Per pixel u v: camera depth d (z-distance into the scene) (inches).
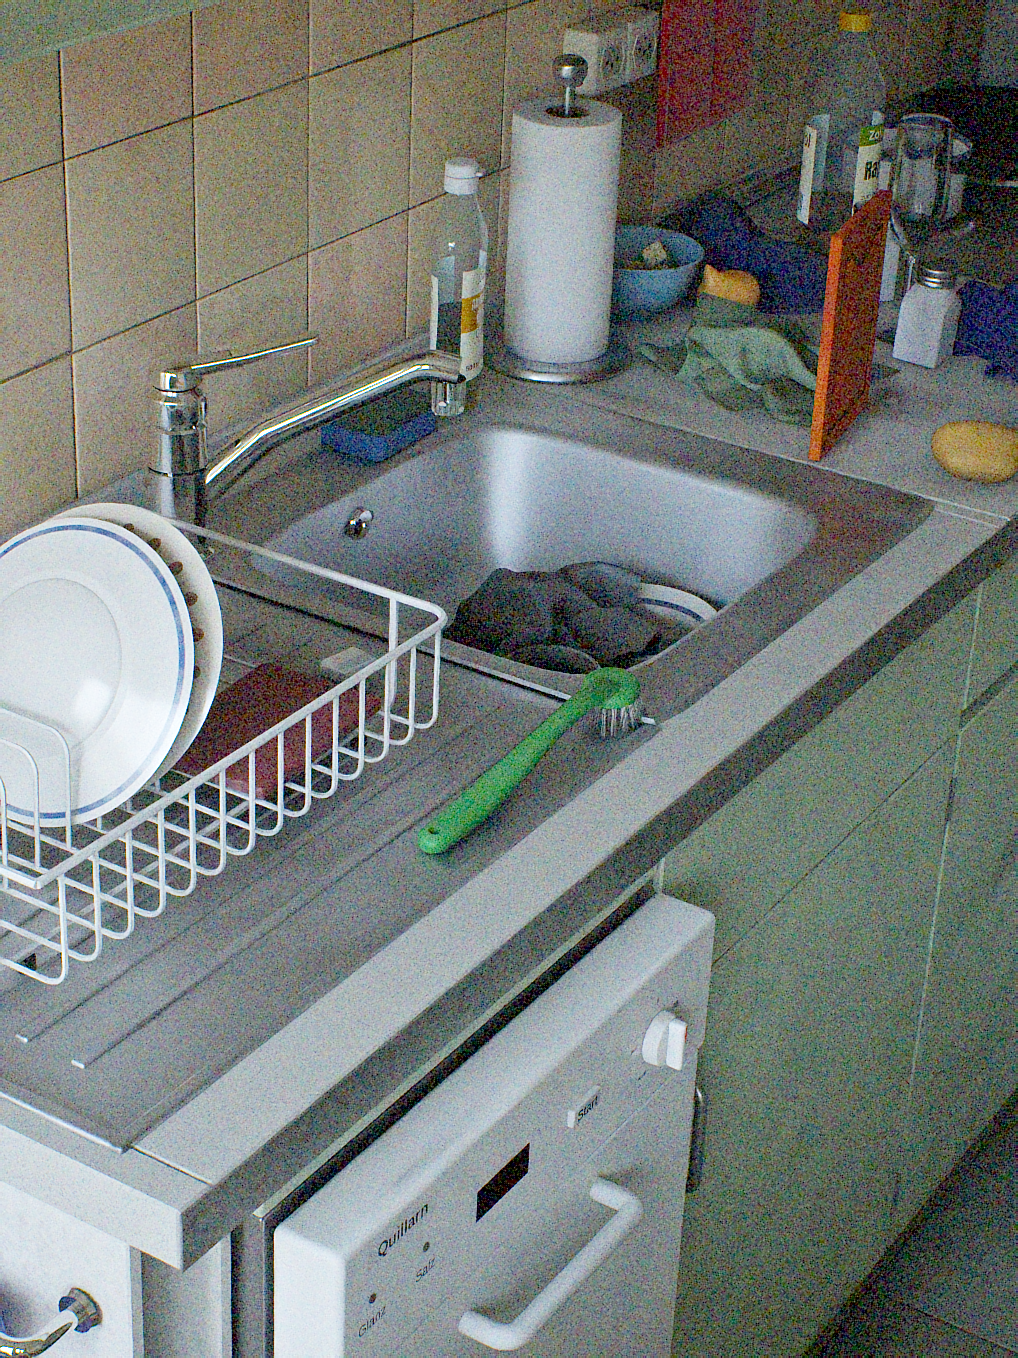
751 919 78.96
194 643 65.07
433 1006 61.00
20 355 77.87
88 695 64.46
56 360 79.47
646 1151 72.07
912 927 92.62
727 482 88.57
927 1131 101.66
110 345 81.33
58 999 60.70
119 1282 56.15
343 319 91.93
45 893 64.62
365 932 63.67
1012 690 94.56
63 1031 59.62
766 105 115.41
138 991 61.11
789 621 78.95
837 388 90.18
